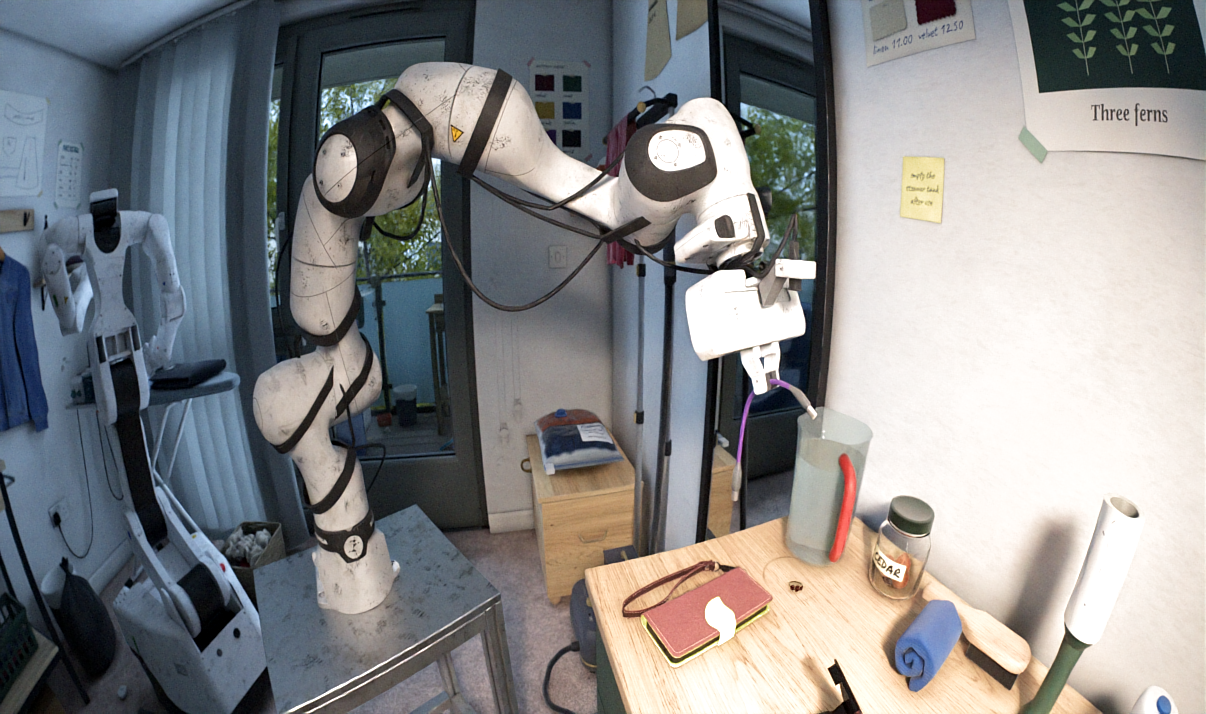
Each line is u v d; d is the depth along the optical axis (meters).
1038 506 0.275
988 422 0.358
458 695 1.020
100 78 0.708
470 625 0.643
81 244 0.462
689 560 0.527
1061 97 0.202
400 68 2.909
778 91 0.702
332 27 1.413
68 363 0.755
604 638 0.420
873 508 0.558
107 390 0.572
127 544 1.095
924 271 0.453
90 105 0.685
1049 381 0.270
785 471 0.774
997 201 0.323
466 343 1.912
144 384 0.732
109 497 1.011
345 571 0.580
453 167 1.741
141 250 1.111
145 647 0.561
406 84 0.410
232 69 1.154
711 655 0.378
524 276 1.889
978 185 0.347
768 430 0.831
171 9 0.809
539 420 1.875
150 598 0.663
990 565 0.335
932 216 0.427
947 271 0.414
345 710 0.449
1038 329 0.283
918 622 0.303
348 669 0.476
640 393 1.397
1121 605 0.135
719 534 1.046
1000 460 0.337
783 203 0.736
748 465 0.909
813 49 0.576
